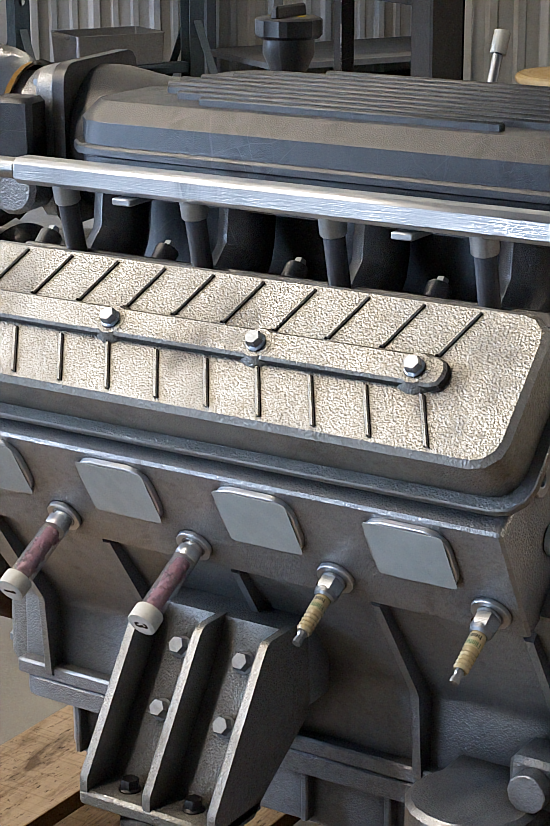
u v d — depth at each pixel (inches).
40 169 54.65
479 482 44.51
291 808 58.82
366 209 49.21
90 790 53.29
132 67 60.66
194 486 49.81
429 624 50.74
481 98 55.48
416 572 47.36
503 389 44.58
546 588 47.76
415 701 53.54
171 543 52.49
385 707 55.12
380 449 45.19
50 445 51.84
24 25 280.58
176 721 52.63
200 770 52.95
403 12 330.24
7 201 59.38
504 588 46.36
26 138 58.76
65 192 54.67
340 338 47.21
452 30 192.22
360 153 51.70
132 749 54.14
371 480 46.60
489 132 50.42
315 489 47.72
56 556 58.42
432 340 46.09
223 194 51.47
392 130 51.51
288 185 50.72
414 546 46.58
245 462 48.38
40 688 61.79
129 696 54.33
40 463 52.79
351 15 215.27
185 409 48.02
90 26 304.40
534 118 51.84
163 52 311.60
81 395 49.74
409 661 52.59
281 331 48.05
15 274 52.75
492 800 51.34
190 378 48.42
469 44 193.56
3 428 52.78
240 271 53.11
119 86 59.62
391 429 45.23
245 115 53.96
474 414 44.54
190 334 48.81
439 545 46.04
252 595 53.64
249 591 53.47
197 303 49.62
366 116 52.57
